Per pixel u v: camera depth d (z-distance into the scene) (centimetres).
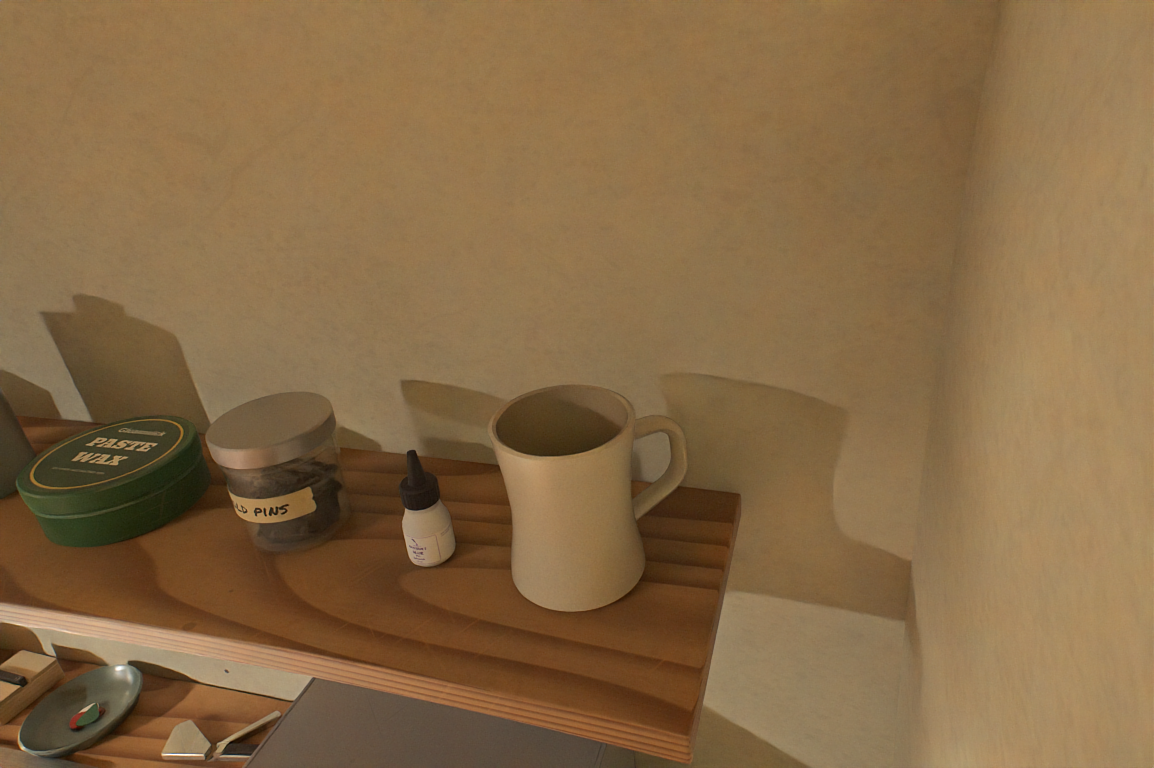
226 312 61.3
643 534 49.9
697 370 50.0
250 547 53.0
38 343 69.9
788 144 41.8
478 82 45.9
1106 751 16.5
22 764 81.3
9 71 56.9
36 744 82.7
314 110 50.4
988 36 37.2
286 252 56.6
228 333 62.3
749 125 42.0
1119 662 15.9
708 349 49.0
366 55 47.5
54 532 54.7
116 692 87.8
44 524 54.8
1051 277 22.2
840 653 57.0
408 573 48.8
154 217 59.0
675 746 37.1
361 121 49.6
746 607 57.9
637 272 48.1
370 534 52.8
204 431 68.8
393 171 50.5
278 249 56.7
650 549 48.5
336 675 43.7
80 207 60.9
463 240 51.2
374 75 47.9
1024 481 23.5
